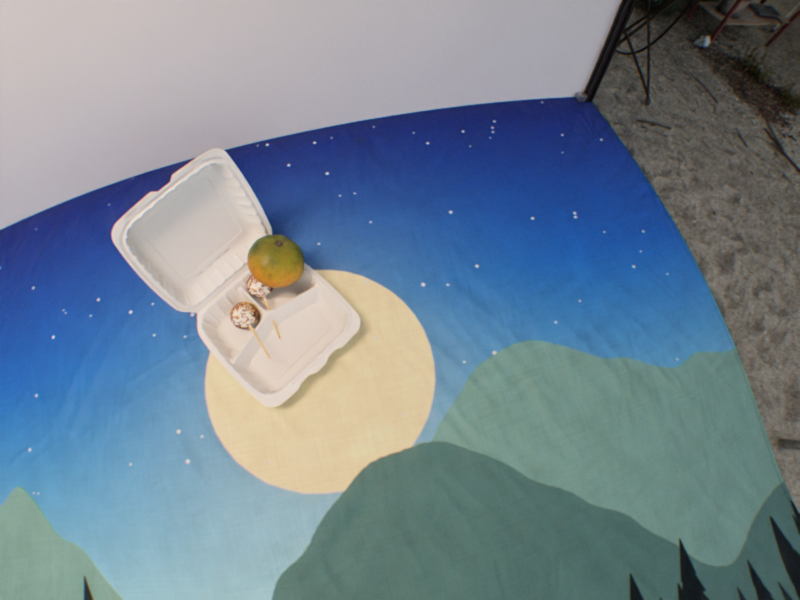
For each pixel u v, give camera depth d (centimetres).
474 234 66.4
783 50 251.2
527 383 56.5
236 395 55.5
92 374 56.1
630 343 58.8
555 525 48.5
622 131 184.2
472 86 74.9
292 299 58.7
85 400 54.4
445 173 71.7
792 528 45.2
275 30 54.7
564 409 54.9
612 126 185.3
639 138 182.9
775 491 47.6
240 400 55.3
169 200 48.5
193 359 57.5
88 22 41.7
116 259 64.5
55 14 38.8
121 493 49.1
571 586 44.8
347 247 65.2
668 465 51.0
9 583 41.9
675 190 169.4
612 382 56.4
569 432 53.6
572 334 59.5
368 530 48.6
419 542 48.0
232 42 54.4
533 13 60.4
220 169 50.4
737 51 243.9
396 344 58.8
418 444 53.2
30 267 64.1
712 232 160.2
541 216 68.2
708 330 59.7
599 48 69.5
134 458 51.3
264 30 54.2
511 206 68.9
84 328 59.2
